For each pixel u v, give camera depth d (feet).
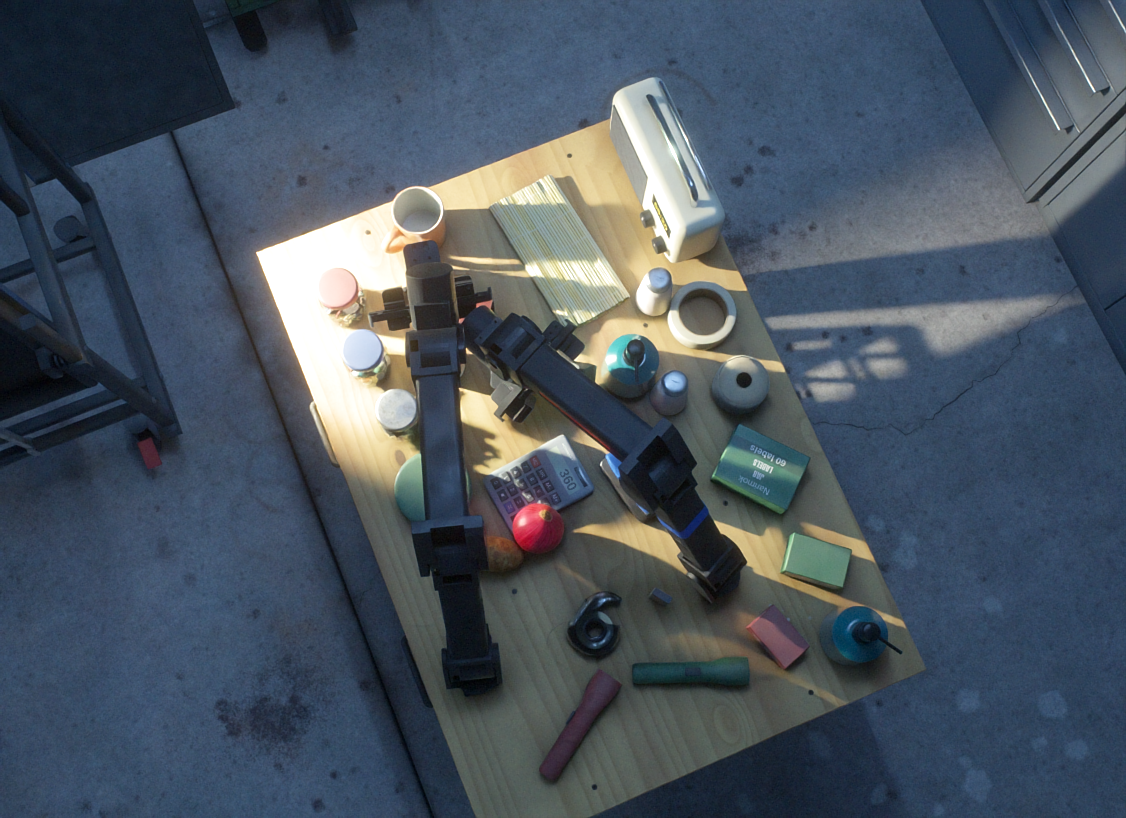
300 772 8.757
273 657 8.919
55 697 8.823
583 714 6.031
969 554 9.209
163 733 8.790
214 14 9.973
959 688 9.001
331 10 9.541
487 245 6.648
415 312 5.279
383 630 8.980
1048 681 9.029
